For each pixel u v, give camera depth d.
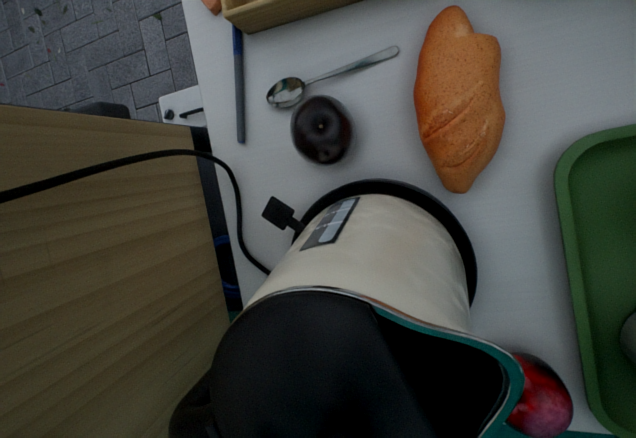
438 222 0.275
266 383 0.138
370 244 0.181
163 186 0.319
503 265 0.300
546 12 0.263
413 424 0.122
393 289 0.143
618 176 0.260
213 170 0.696
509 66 0.277
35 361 0.199
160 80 1.307
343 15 0.317
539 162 0.279
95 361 0.233
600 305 0.276
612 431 0.270
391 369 0.123
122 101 1.387
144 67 1.325
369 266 0.156
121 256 0.265
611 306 0.273
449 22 0.258
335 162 0.300
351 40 0.318
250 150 0.372
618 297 0.271
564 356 0.293
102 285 0.246
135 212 0.284
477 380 0.136
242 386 0.144
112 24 1.347
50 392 0.204
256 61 0.354
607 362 0.280
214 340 0.359
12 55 1.579
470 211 0.303
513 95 0.279
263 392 0.139
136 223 0.283
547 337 0.296
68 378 0.215
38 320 0.204
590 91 0.261
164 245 0.310
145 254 0.288
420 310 0.135
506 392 0.118
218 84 0.374
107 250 0.254
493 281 0.305
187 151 0.303
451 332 0.120
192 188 0.360
